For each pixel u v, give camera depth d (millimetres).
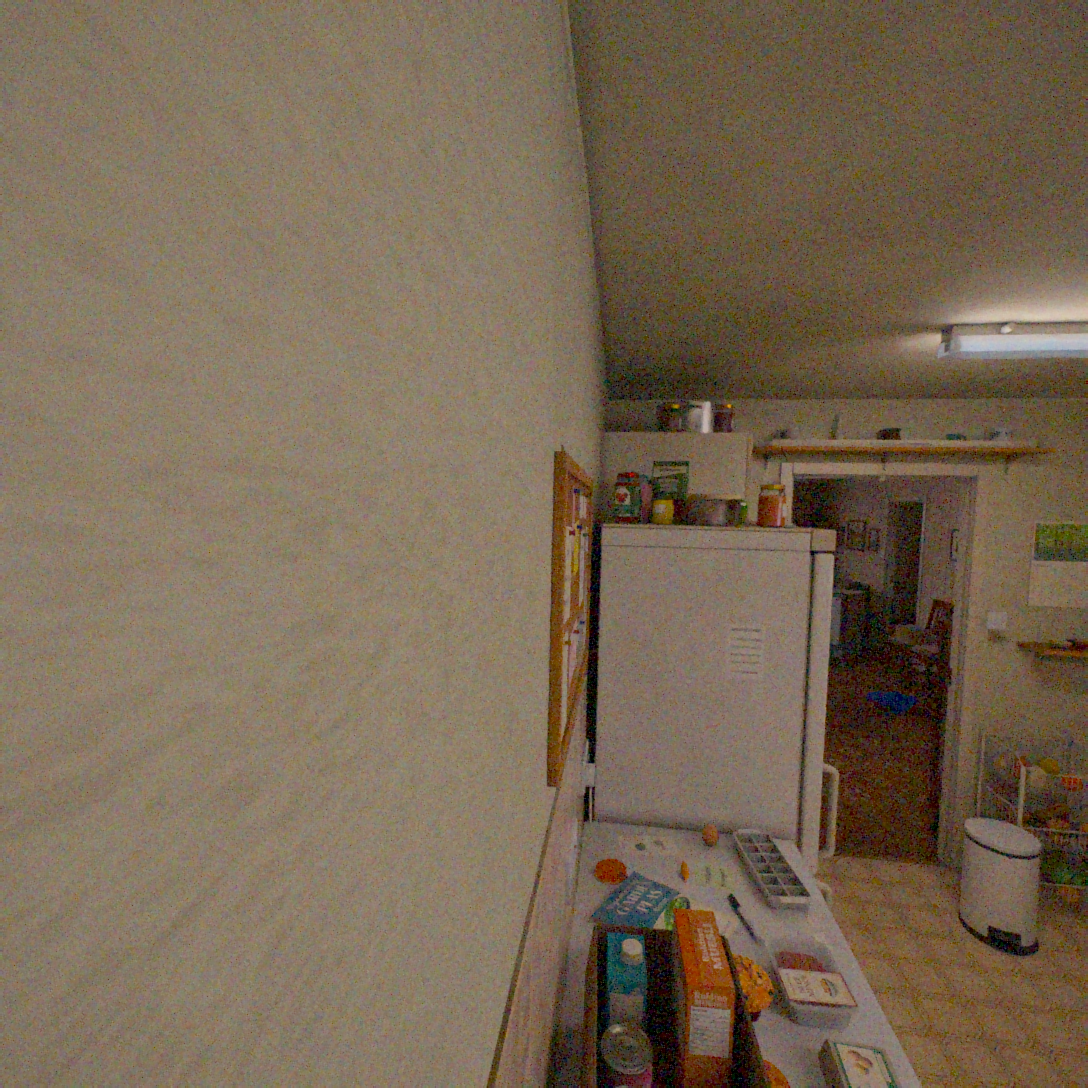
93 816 94
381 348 199
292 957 154
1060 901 2624
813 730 1504
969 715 2768
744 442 2077
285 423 144
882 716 5009
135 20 97
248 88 126
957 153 888
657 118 825
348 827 185
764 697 1516
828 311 1587
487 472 360
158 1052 109
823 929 1190
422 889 260
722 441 2088
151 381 103
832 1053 844
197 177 112
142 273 100
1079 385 2383
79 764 91
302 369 150
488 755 388
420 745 251
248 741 133
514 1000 490
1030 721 2746
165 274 105
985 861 2370
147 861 105
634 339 1885
